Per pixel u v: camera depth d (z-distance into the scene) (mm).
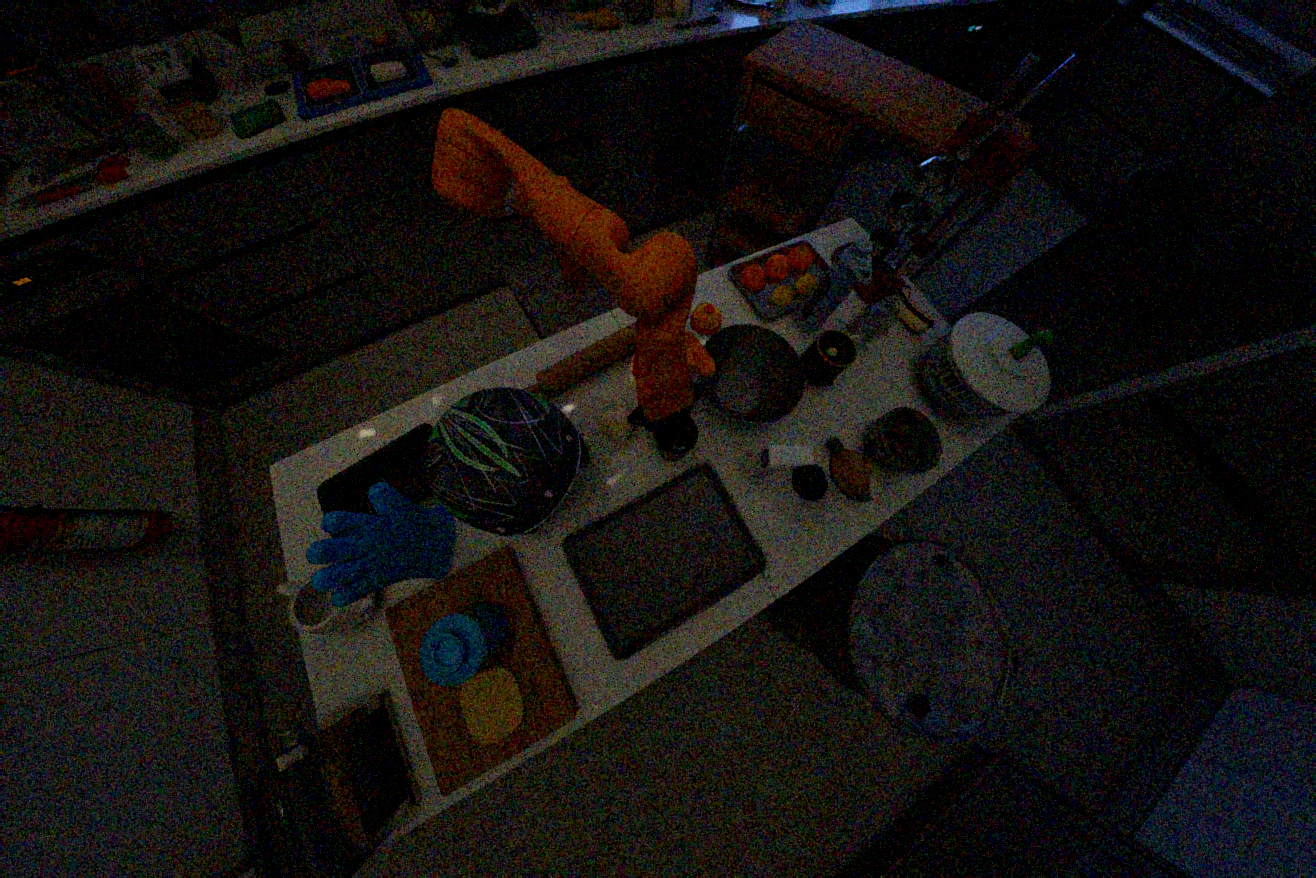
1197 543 1565
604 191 1588
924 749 1218
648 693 1241
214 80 944
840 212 2183
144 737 844
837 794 1158
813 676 1290
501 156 334
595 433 700
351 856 374
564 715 510
